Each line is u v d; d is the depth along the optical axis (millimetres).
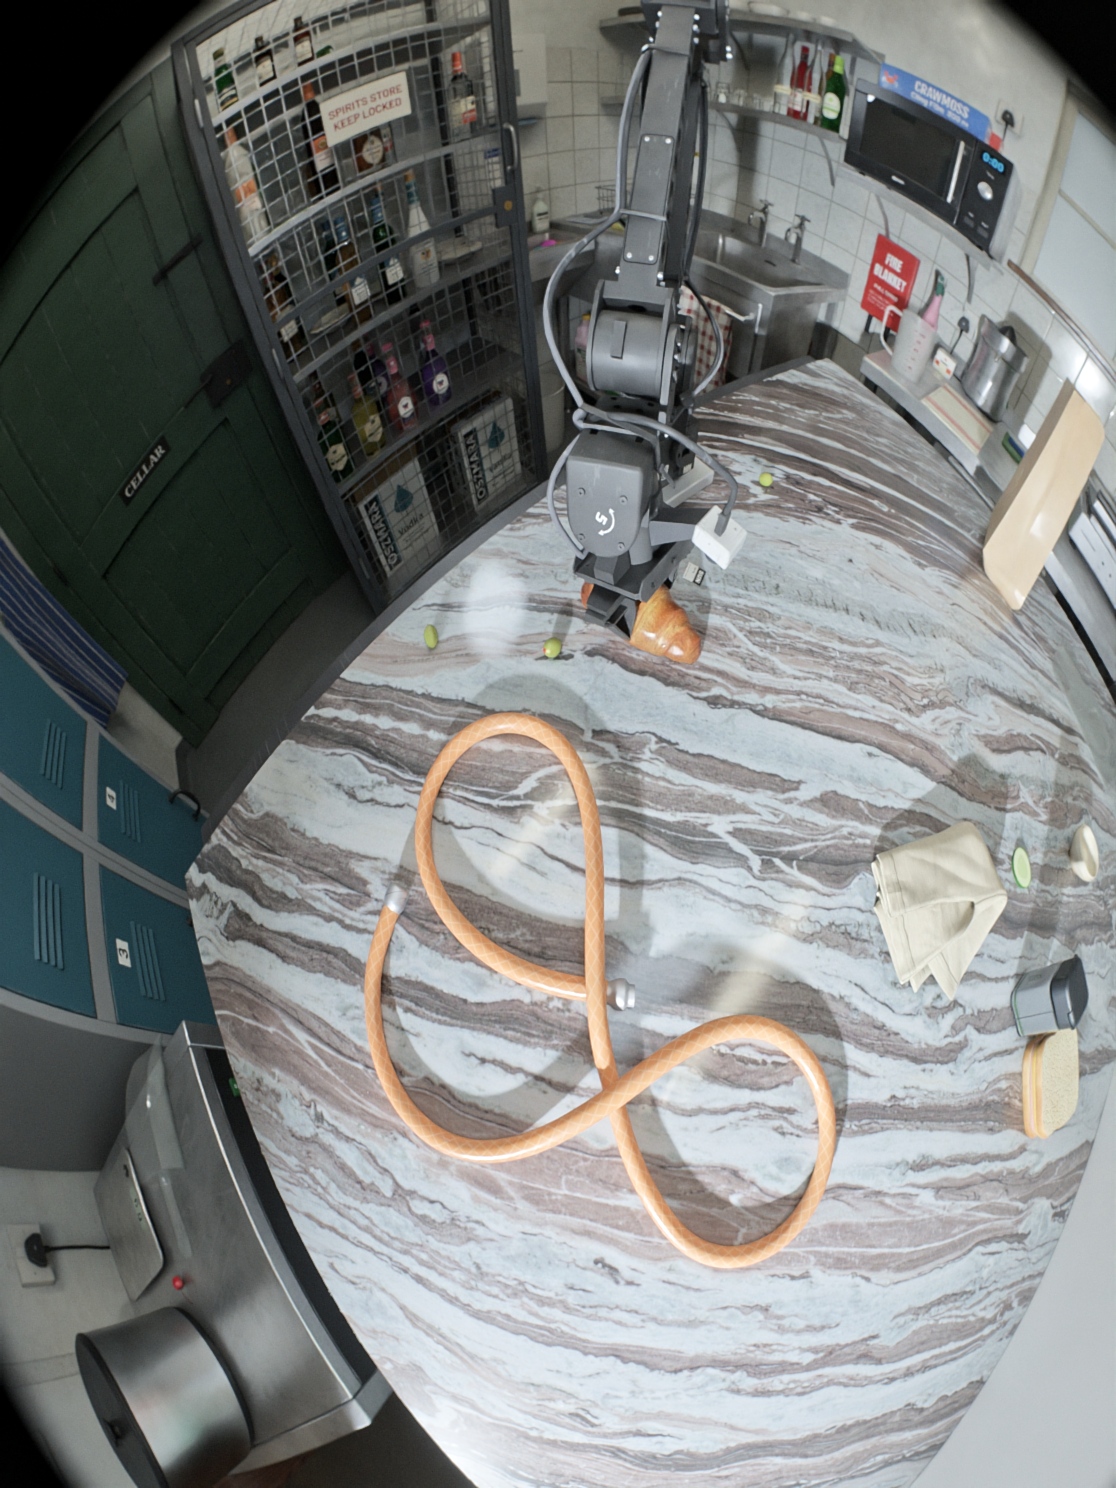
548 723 459
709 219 1195
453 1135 337
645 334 252
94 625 776
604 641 488
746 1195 328
